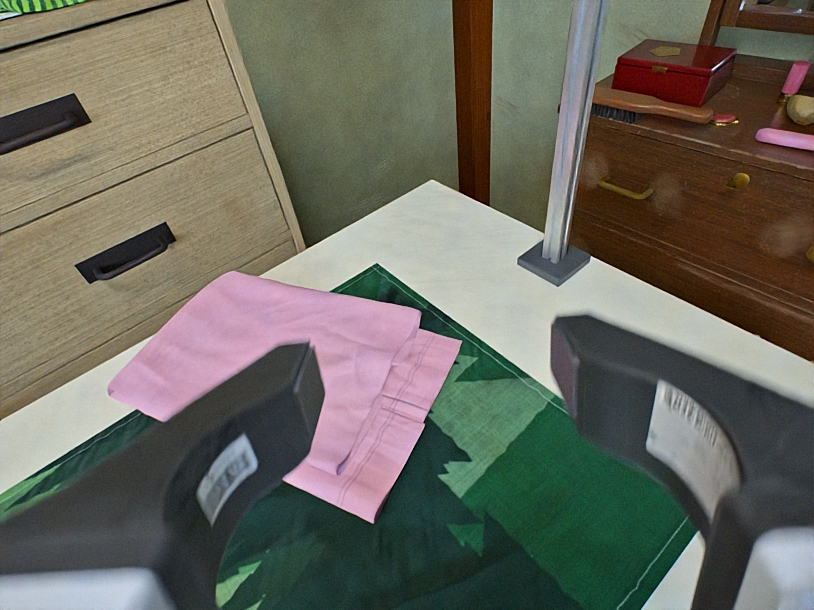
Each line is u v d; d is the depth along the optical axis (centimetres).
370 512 35.0
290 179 124.9
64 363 65.0
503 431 39.6
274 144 117.0
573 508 34.5
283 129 116.7
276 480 10.1
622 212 94.7
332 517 36.3
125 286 65.3
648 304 47.8
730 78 90.5
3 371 60.3
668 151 81.0
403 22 124.4
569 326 10.5
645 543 32.3
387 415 41.8
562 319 10.9
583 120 41.4
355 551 34.3
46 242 56.4
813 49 85.6
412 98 139.0
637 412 8.8
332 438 40.2
